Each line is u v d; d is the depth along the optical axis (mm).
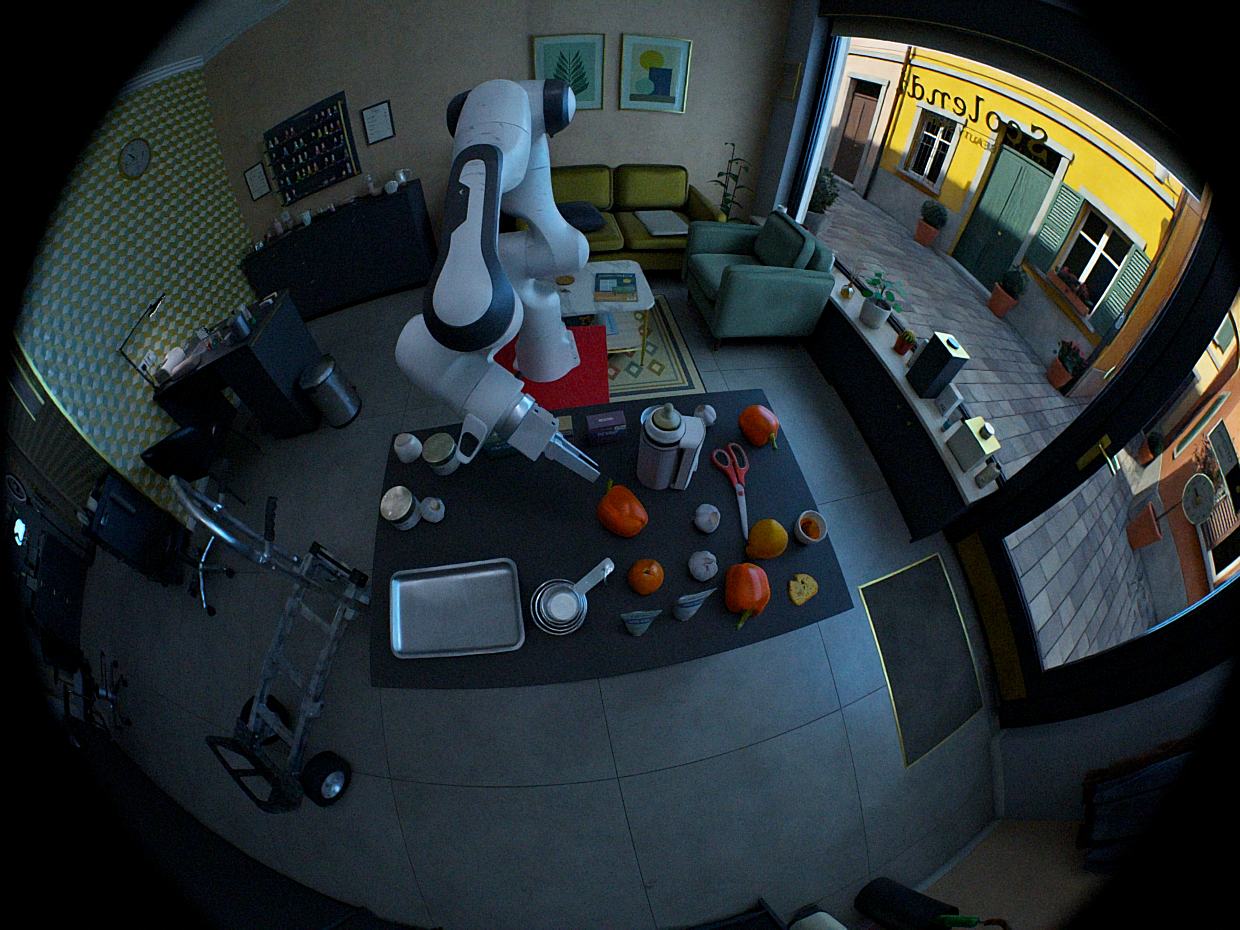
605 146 2112
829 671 1201
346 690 1018
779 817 879
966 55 425
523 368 938
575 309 1621
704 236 1981
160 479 947
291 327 1388
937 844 638
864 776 935
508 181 343
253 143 975
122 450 612
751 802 925
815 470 1717
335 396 1560
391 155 1698
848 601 596
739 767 1008
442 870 664
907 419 1470
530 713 1095
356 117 1317
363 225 1841
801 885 674
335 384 1534
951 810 733
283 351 1338
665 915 636
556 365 925
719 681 1193
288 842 479
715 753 1041
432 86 1367
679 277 2609
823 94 1488
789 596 603
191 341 1125
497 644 532
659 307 2353
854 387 1829
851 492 1658
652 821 890
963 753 896
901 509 1600
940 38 469
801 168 2050
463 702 1086
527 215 590
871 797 874
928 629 1265
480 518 655
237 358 1070
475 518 654
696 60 1555
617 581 609
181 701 625
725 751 1045
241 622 1037
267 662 788
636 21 1256
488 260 320
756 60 1533
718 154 2259
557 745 1038
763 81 1690
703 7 1157
